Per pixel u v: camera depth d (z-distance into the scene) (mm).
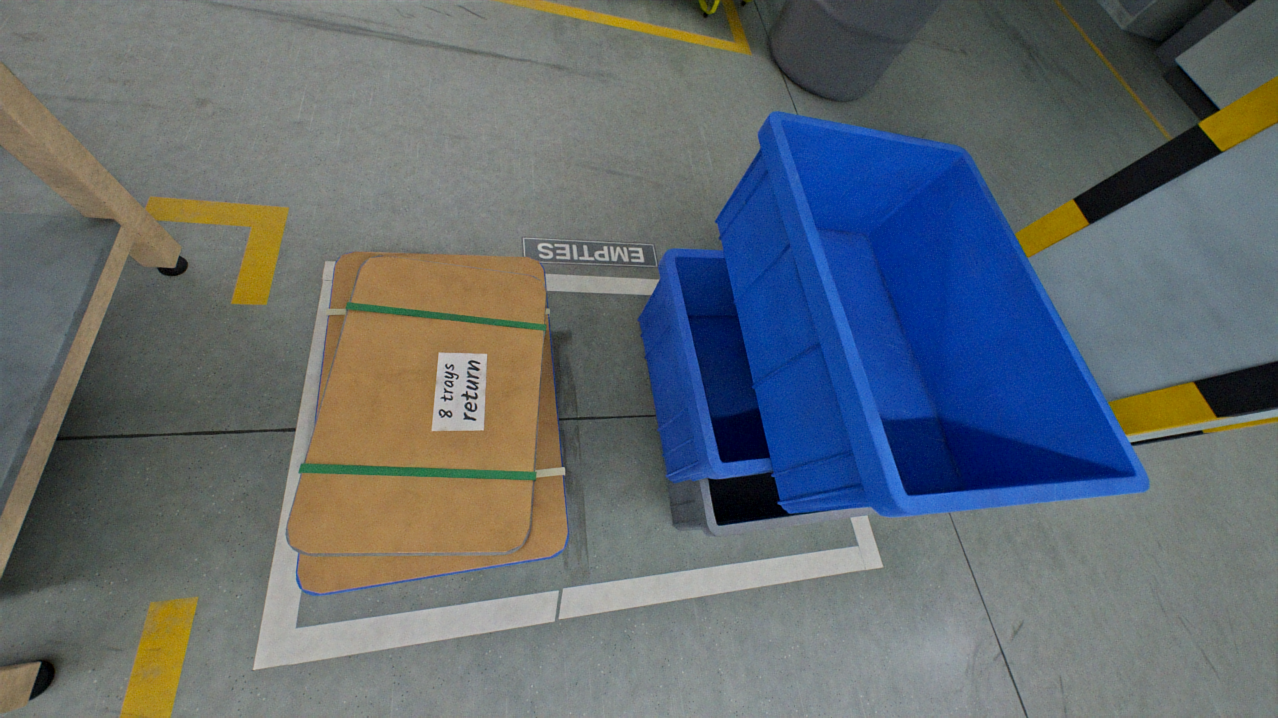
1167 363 648
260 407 836
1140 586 1188
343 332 659
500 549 595
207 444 791
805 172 704
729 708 828
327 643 720
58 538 692
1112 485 485
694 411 629
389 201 1088
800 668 888
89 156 675
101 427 763
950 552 1084
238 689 674
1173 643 1140
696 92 1591
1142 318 673
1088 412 544
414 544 572
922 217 758
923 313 749
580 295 1117
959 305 694
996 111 2143
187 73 1092
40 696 621
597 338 1079
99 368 797
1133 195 679
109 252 719
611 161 1340
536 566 844
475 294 739
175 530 731
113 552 701
